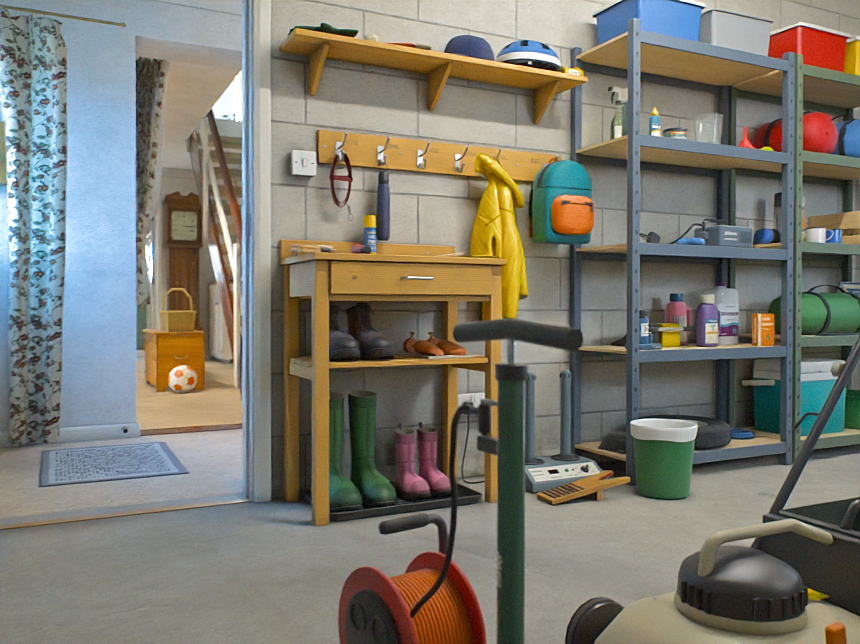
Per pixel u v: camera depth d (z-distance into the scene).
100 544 2.211
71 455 3.498
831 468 3.265
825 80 3.554
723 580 1.248
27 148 3.641
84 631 1.621
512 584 0.951
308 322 2.776
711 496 2.781
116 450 3.620
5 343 3.746
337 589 1.863
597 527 2.389
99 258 3.930
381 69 2.892
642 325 3.052
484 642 1.210
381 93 2.893
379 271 2.468
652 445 2.728
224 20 4.197
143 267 4.322
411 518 1.315
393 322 2.926
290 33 2.626
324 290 2.396
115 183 3.960
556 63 3.001
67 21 3.852
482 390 3.104
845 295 3.696
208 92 6.098
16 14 3.688
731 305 3.431
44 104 3.708
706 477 3.090
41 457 3.451
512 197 3.119
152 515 2.518
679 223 3.567
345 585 1.301
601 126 3.359
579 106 3.260
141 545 2.203
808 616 1.287
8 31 3.543
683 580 1.306
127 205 3.986
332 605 1.764
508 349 0.962
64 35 3.846
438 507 2.600
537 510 2.587
